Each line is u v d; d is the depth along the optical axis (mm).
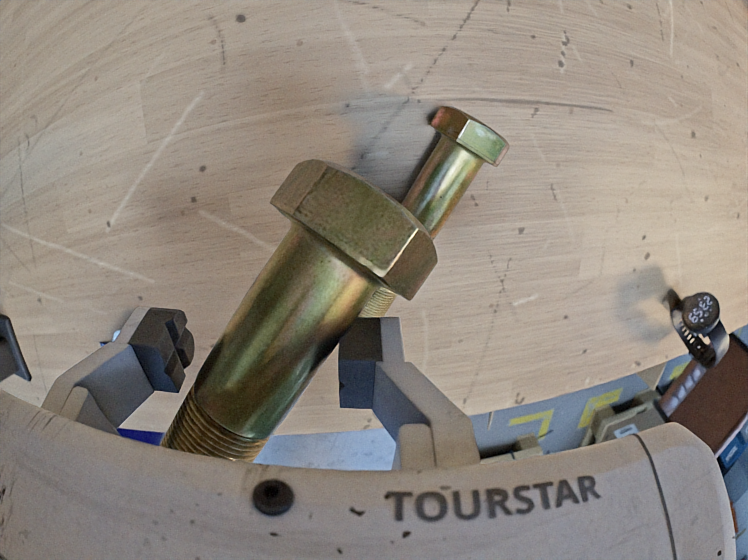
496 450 1715
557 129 191
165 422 280
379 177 201
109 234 202
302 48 166
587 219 218
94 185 186
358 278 80
